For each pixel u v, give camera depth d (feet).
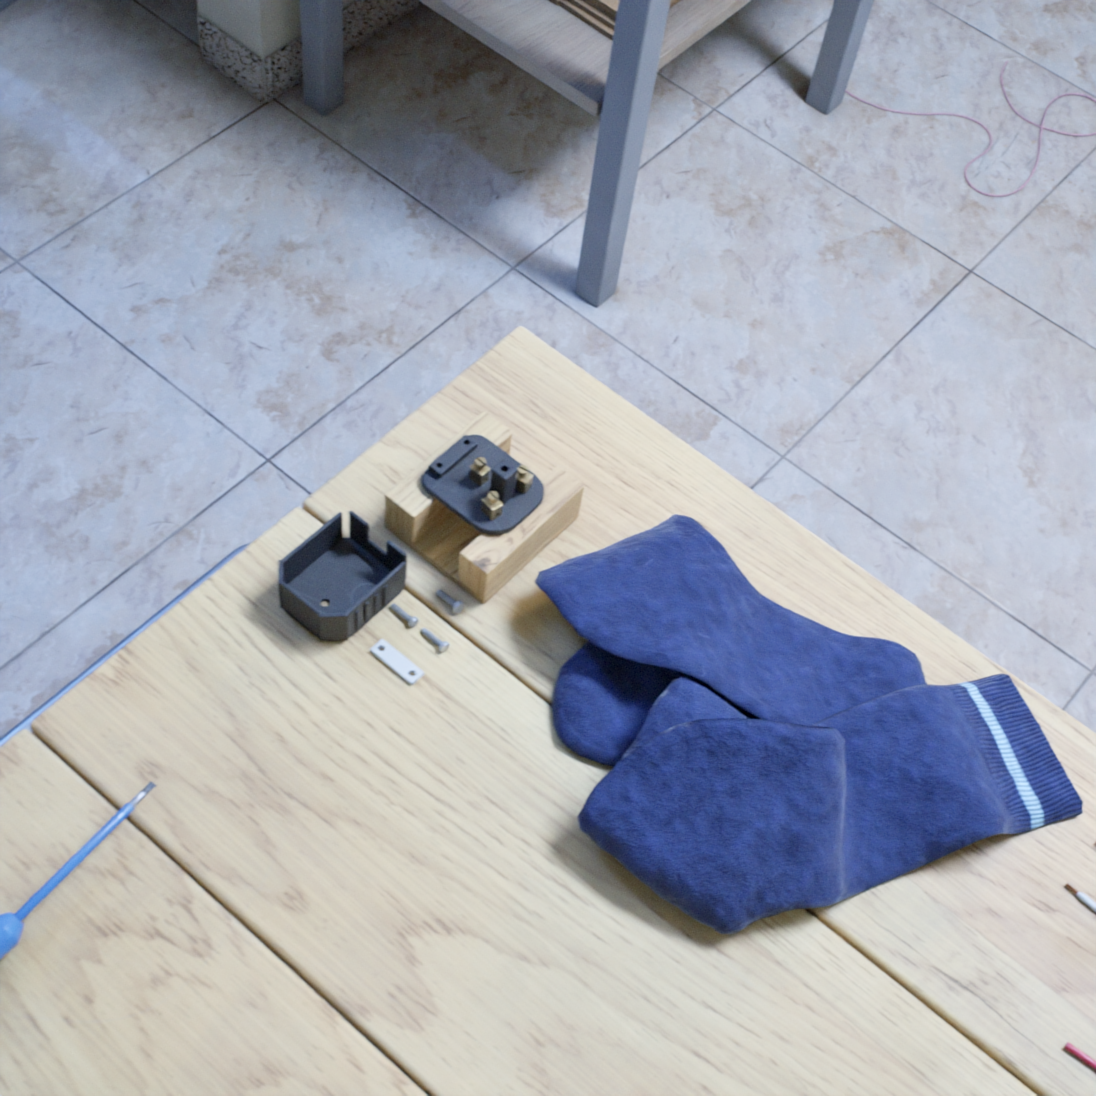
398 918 2.187
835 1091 2.120
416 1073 2.077
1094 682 5.977
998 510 6.378
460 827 2.269
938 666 2.501
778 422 6.511
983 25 8.056
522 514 2.453
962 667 2.505
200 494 6.026
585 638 2.359
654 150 7.319
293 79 7.259
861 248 7.109
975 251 7.171
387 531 2.533
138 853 2.200
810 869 2.189
